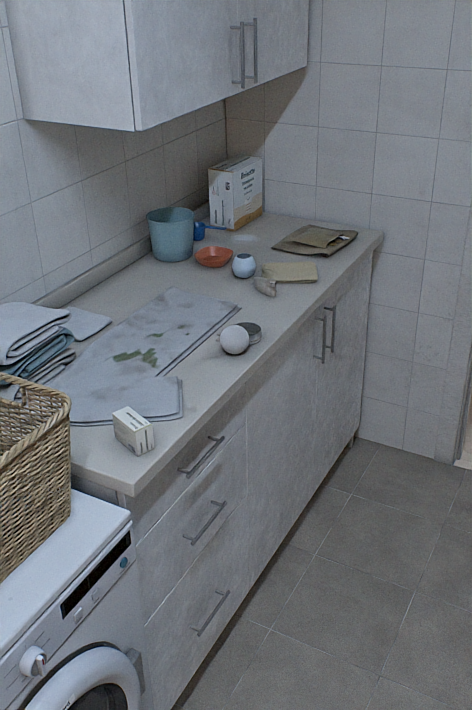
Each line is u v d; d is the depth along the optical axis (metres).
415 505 2.611
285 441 2.144
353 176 2.465
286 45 2.131
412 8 2.144
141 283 2.132
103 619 1.383
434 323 2.568
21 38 1.655
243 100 2.532
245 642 2.133
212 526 1.813
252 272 2.130
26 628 1.170
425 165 2.333
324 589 2.294
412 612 2.210
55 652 1.264
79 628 1.315
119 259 2.196
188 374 1.694
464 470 2.769
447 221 2.381
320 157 2.491
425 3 2.122
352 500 2.641
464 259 2.397
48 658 1.241
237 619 2.203
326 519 2.561
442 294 2.504
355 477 2.750
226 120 2.598
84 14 1.548
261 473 2.030
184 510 1.653
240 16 1.870
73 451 1.456
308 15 2.296
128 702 1.461
